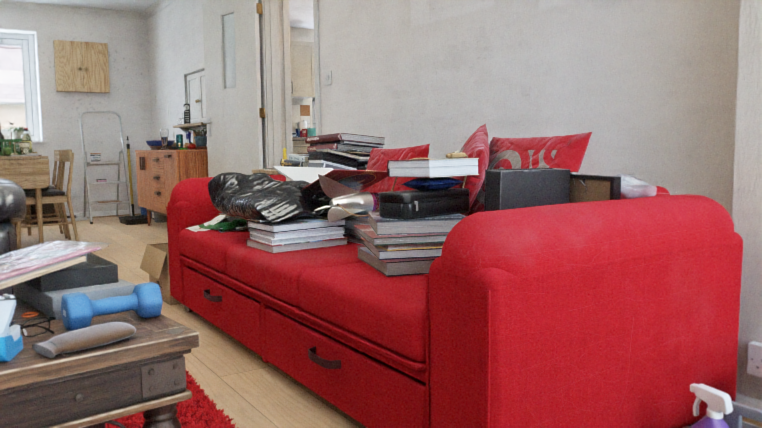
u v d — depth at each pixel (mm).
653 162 2226
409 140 3418
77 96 7397
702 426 1416
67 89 7244
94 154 7205
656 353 1550
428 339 1426
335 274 1832
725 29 1986
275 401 2026
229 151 5231
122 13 7566
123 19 7600
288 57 5040
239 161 5131
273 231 2208
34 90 7330
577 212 1435
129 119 7725
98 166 7578
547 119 2614
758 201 1768
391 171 1976
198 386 2089
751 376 1814
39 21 7127
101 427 1668
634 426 1526
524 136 2726
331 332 1813
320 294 1806
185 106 6634
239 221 2771
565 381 1378
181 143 6107
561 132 2558
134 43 7688
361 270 1890
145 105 7812
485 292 1259
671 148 2166
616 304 1452
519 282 1280
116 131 7656
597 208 1481
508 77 2781
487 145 2232
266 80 4910
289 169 2633
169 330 1258
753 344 1777
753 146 1770
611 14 2328
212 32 5286
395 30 3459
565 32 2508
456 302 1329
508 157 2217
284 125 5083
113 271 1473
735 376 1762
